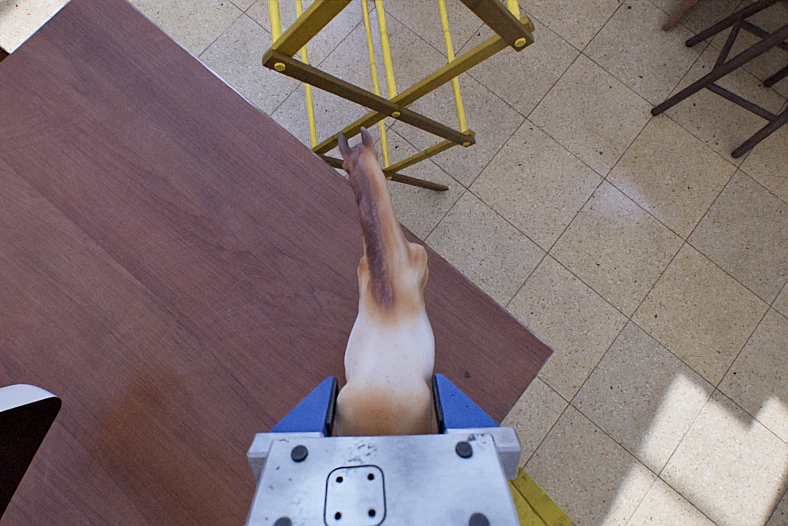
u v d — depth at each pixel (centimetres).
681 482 112.6
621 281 121.0
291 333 43.4
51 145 45.8
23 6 129.0
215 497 40.7
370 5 132.8
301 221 45.4
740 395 116.8
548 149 126.8
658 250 122.8
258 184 45.9
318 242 45.0
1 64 47.2
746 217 125.3
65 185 45.2
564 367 116.5
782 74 125.0
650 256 122.5
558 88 130.3
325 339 43.4
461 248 121.0
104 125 46.4
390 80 71.9
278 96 126.8
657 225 124.0
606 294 120.2
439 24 132.5
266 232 45.0
